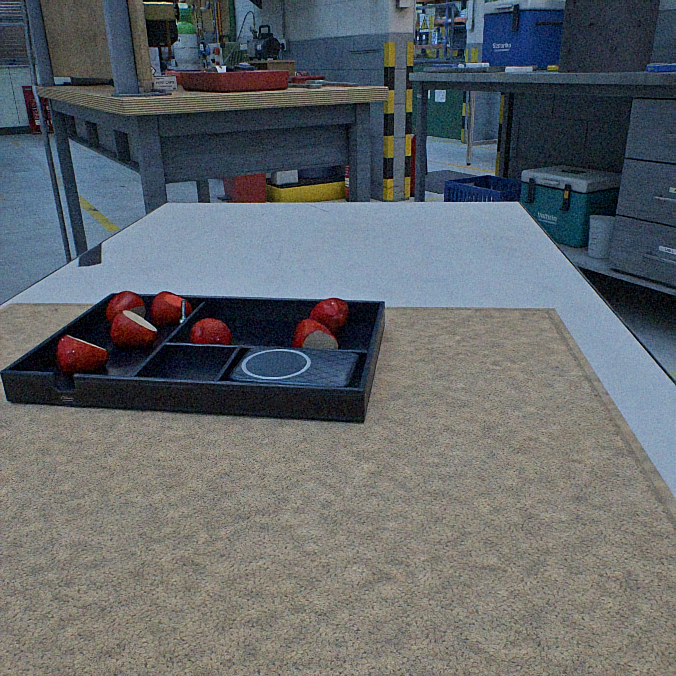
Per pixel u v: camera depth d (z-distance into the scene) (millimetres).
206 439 400
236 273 730
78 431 412
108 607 277
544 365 486
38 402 444
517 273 707
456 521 324
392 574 292
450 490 347
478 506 335
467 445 388
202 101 1275
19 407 443
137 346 503
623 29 2210
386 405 435
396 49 4340
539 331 547
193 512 335
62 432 412
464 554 302
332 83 1561
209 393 420
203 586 287
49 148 2286
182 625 268
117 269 754
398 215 986
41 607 278
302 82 4706
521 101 3418
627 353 511
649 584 283
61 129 2266
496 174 3686
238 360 471
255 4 5739
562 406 428
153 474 367
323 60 5059
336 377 420
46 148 2281
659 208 2172
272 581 289
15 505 344
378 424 412
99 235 3988
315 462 375
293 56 5458
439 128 8604
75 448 394
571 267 723
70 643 260
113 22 1214
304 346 474
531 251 787
